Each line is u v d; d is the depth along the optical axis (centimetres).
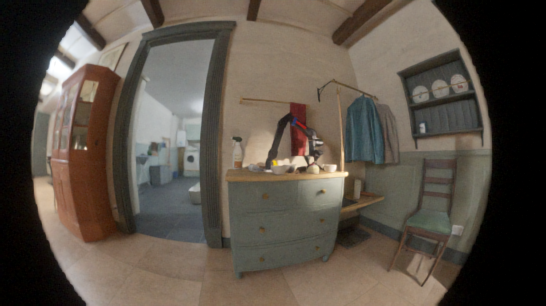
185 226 149.0
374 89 128.6
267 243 79.7
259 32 128.0
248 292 63.6
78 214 41.5
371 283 49.7
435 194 50.0
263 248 78.7
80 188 50.8
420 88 64.2
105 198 83.3
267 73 129.1
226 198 120.5
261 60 128.1
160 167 347.4
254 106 126.3
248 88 125.3
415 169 81.2
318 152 100.3
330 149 142.2
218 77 117.2
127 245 75.6
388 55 91.6
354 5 77.8
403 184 94.9
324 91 142.4
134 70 97.4
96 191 70.6
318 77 141.4
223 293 60.2
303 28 140.8
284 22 134.6
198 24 109.2
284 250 81.4
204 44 165.1
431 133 56.0
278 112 130.8
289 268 89.1
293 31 137.2
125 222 93.1
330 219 88.5
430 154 63.3
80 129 58.0
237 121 123.2
